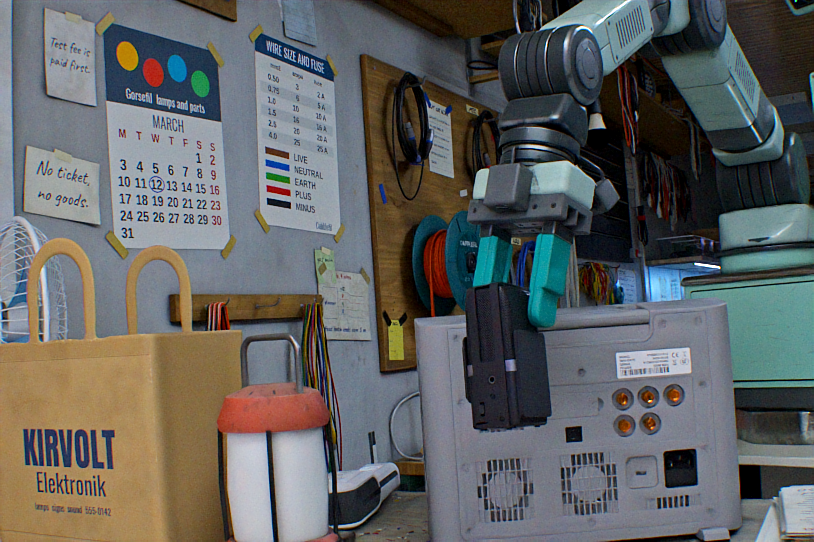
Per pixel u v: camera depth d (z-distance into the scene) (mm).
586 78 757
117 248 1500
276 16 1958
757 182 1227
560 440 851
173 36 1665
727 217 1265
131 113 1554
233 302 1727
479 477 851
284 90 1959
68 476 818
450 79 2706
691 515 842
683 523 842
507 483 848
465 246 2334
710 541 822
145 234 1560
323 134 2078
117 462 790
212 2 1757
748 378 1190
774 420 1169
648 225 4648
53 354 831
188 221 1659
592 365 853
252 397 715
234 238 1769
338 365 2049
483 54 2946
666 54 1026
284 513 706
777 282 1164
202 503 815
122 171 1525
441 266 2297
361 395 2121
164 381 785
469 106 2764
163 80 1631
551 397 854
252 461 711
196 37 1722
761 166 1222
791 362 1145
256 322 1808
